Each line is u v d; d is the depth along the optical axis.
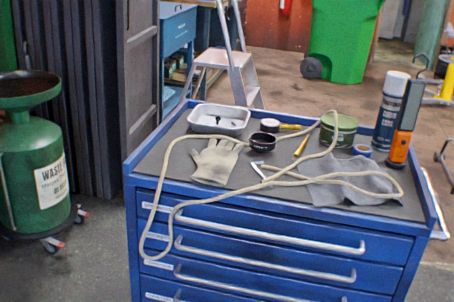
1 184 1.780
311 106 3.950
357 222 0.887
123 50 1.951
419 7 6.921
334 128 1.133
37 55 2.065
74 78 2.075
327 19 4.349
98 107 2.115
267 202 0.915
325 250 0.929
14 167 1.731
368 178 0.987
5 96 1.819
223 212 0.945
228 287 0.986
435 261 2.071
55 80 1.870
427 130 3.640
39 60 2.074
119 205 2.346
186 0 3.365
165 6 3.082
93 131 2.185
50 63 2.068
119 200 2.389
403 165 1.066
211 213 0.954
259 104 2.550
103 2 1.907
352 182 0.993
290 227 0.923
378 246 0.894
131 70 2.173
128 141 2.187
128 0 1.914
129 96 2.199
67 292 1.746
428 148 3.301
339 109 3.935
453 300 1.824
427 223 0.857
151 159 1.032
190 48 3.380
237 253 0.988
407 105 1.002
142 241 0.967
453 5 5.073
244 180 0.974
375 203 0.910
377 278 0.931
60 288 1.762
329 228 0.902
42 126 1.819
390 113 1.109
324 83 4.626
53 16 1.953
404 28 7.310
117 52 1.960
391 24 7.052
